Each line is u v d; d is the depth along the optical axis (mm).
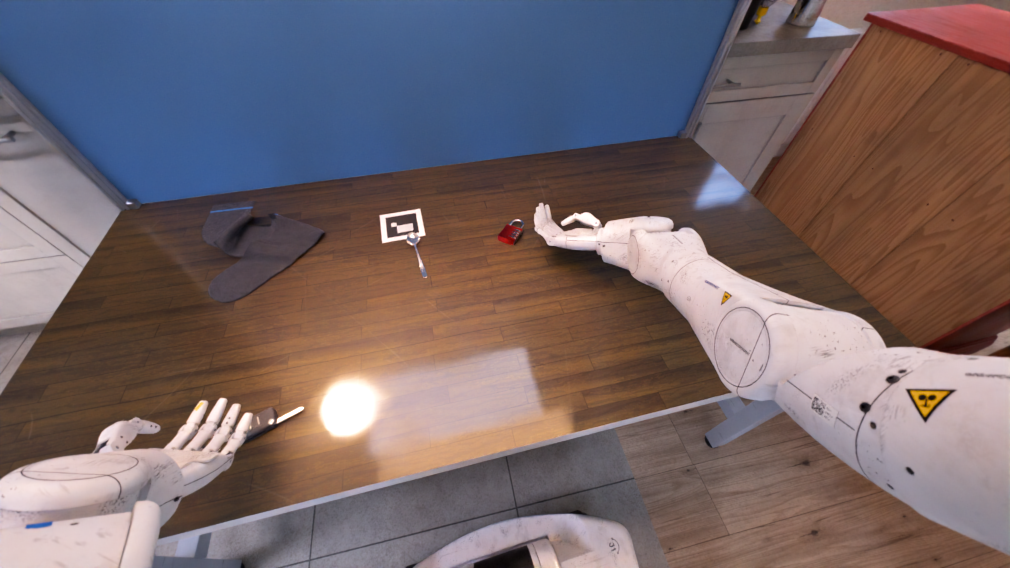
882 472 201
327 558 1018
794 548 1041
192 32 676
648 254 544
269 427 550
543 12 785
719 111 1274
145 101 740
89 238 1149
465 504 1103
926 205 1153
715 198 928
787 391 267
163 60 697
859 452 212
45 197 1027
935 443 173
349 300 715
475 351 646
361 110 850
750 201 921
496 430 560
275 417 558
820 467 1177
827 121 1388
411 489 1128
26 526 215
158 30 664
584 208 899
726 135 1372
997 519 154
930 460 175
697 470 1168
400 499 1110
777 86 1246
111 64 684
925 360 203
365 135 897
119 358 632
